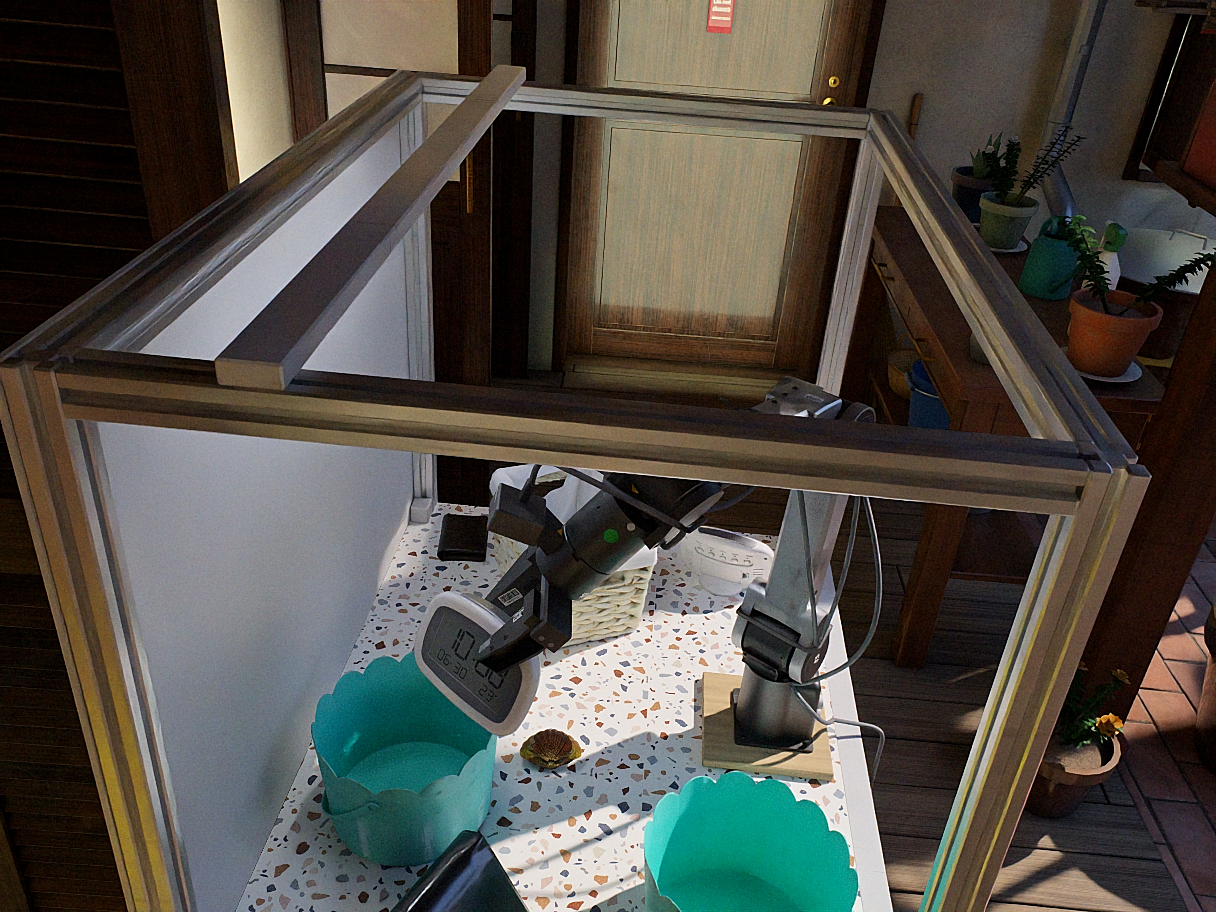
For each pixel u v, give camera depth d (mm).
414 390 559
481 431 554
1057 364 638
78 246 960
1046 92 3324
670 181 3688
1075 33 3127
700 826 1029
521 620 843
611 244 3816
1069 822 2206
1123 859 2134
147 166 899
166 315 668
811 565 1025
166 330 734
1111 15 3205
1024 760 631
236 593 908
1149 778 2331
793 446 535
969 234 851
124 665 659
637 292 3905
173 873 766
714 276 3858
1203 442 1959
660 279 3875
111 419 562
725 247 3800
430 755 1161
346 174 1100
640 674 1299
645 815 1112
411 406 542
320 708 1058
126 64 857
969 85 3323
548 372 3896
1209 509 2032
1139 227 3526
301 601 1087
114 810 724
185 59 852
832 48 3438
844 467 546
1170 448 1997
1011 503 541
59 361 567
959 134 3400
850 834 1108
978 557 2498
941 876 715
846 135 1248
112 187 928
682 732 1218
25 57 865
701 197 3711
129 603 657
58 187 928
